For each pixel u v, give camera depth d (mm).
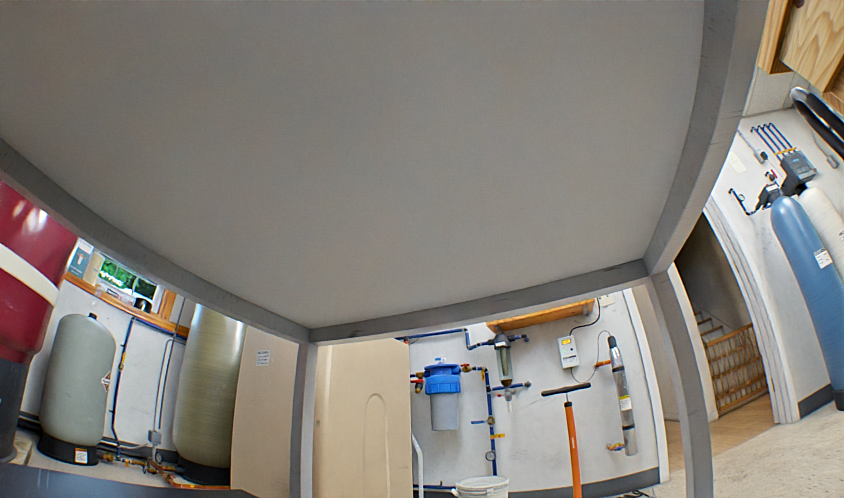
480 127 290
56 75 123
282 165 320
